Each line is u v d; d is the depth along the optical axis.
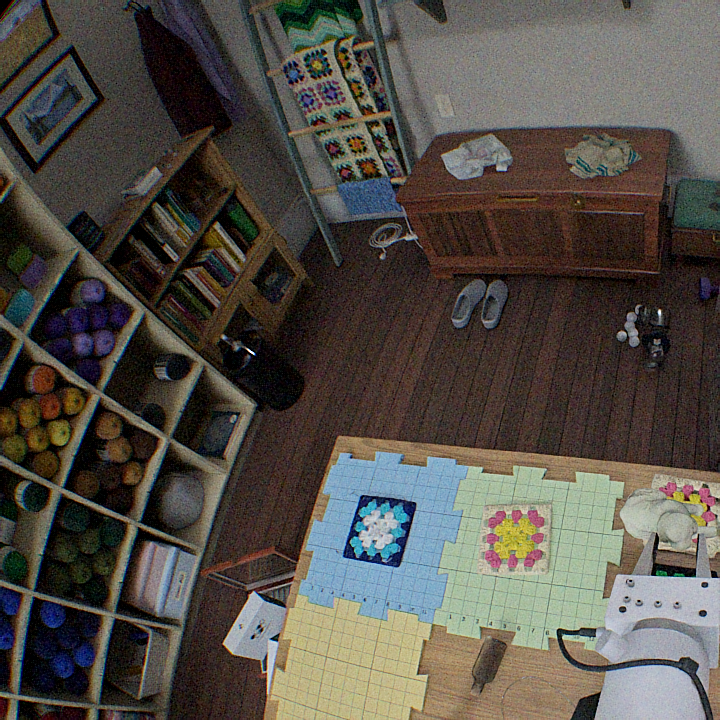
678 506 0.493
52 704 0.894
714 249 1.922
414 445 0.944
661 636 0.329
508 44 1.466
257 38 1.188
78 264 0.900
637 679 0.300
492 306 2.025
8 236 0.673
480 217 1.756
